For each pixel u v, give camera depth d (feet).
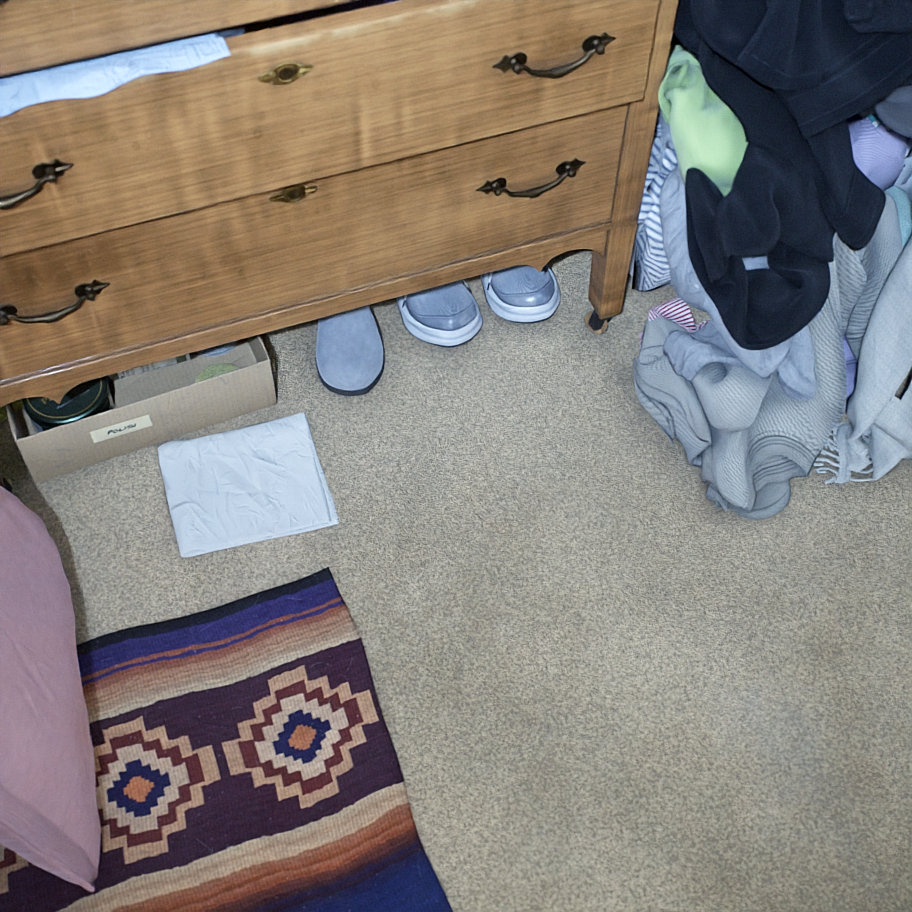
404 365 5.849
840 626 5.136
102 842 4.570
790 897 4.524
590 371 5.851
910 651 5.079
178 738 4.795
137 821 4.616
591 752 4.814
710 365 5.215
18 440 5.191
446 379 5.807
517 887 4.524
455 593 5.186
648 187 5.212
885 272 5.318
